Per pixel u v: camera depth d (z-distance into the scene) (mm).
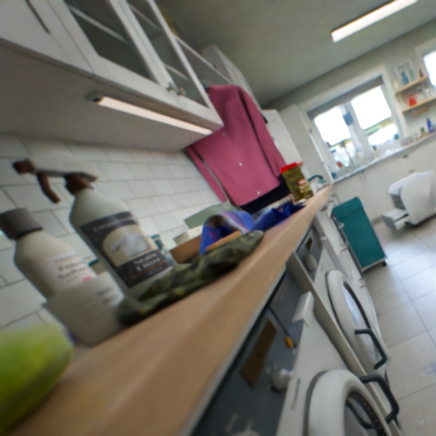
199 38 2383
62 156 448
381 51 4555
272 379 401
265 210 2404
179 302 326
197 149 1696
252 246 442
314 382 570
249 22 2495
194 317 222
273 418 366
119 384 156
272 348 445
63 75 682
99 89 796
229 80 2283
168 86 1125
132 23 1061
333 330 779
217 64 2269
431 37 4557
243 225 851
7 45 540
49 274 557
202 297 287
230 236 643
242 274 310
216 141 1703
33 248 549
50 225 786
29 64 603
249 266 337
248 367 362
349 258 1867
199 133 1506
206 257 406
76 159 465
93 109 870
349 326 930
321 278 998
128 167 1192
